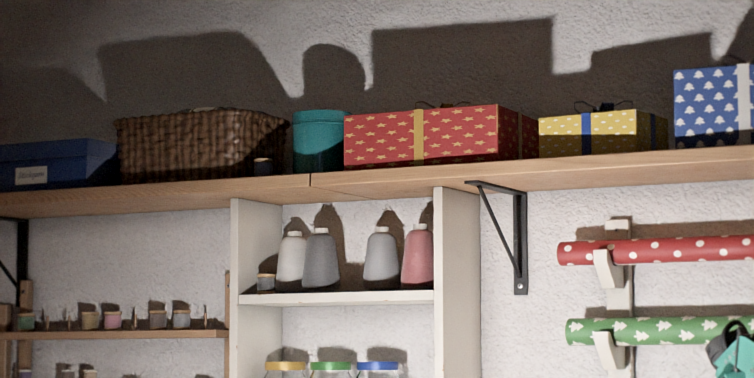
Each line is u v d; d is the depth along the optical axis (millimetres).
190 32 3004
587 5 2644
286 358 2841
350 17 2848
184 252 2962
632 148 2383
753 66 2304
